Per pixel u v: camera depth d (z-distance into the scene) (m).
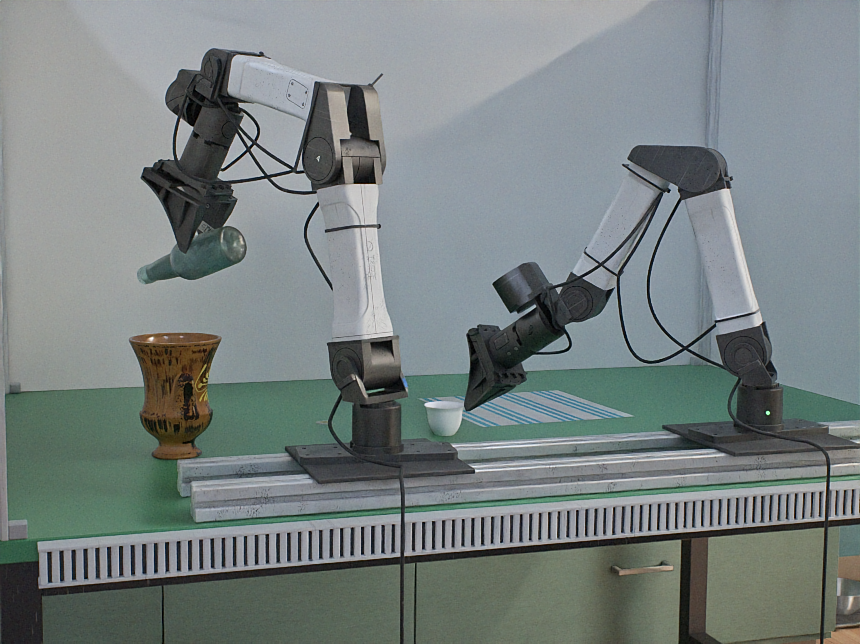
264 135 2.456
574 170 2.666
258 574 1.497
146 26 2.367
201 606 2.630
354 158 1.585
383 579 2.748
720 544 3.000
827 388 2.394
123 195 2.386
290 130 2.471
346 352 1.591
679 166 1.746
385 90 2.521
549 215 2.659
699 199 1.753
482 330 1.931
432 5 2.532
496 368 1.897
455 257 2.604
